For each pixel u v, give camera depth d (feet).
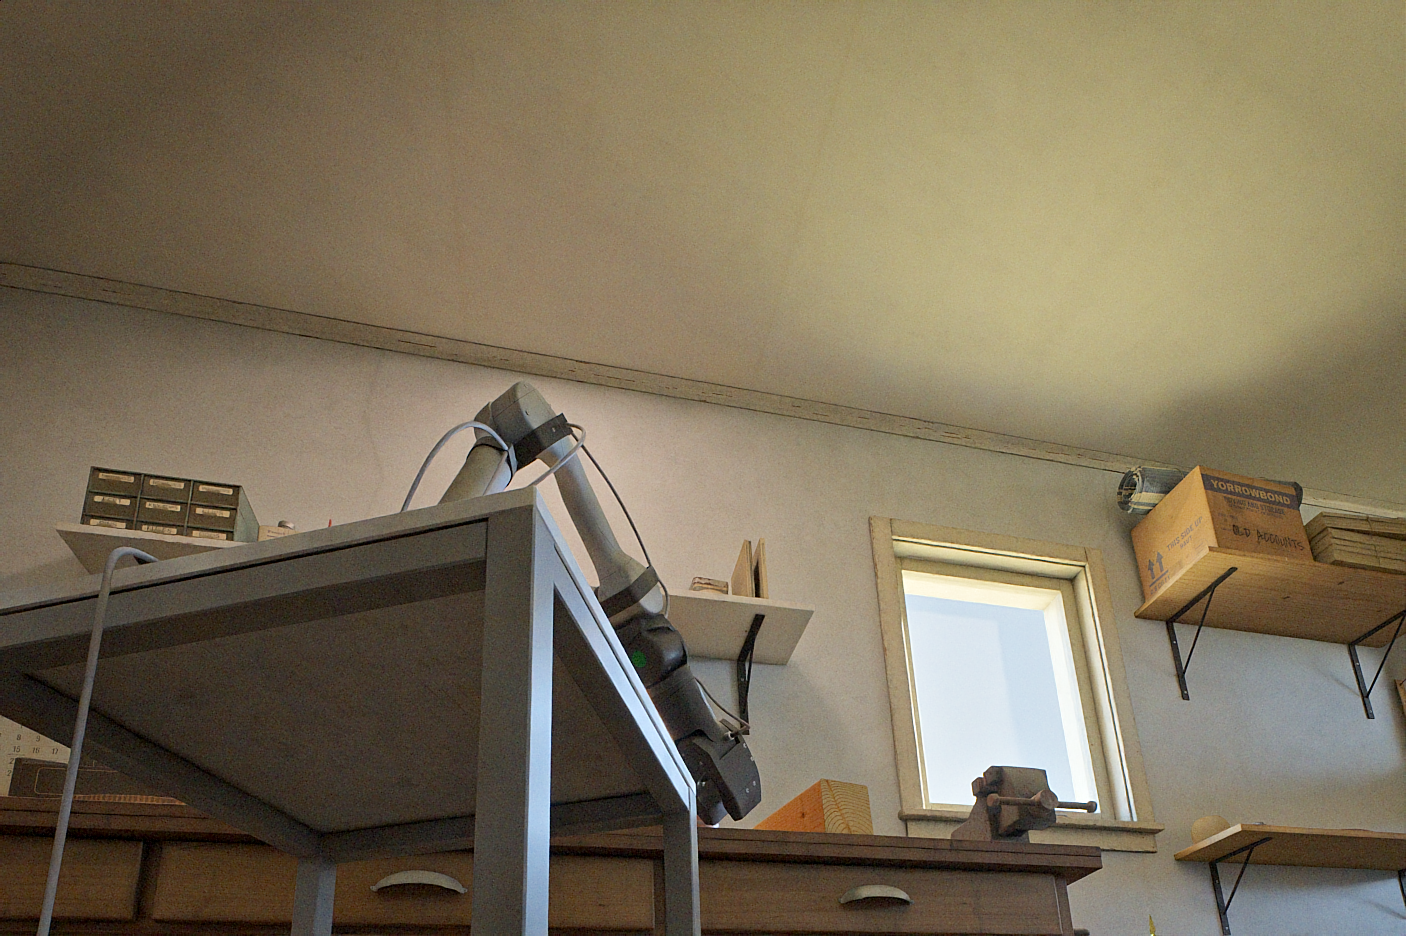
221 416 6.129
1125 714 7.278
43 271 6.006
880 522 7.225
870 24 4.877
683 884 2.637
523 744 1.380
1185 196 5.854
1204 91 5.254
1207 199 5.878
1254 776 7.503
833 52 4.997
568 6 4.745
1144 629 7.677
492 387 6.746
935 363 7.043
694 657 6.493
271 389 6.283
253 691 2.056
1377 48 5.014
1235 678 7.778
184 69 4.935
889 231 5.997
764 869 3.711
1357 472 8.430
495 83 5.076
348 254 6.000
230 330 6.338
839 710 6.667
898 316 6.624
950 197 5.796
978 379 7.210
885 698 6.800
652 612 3.335
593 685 1.939
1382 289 6.570
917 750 6.674
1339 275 6.448
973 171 5.646
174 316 6.262
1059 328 6.778
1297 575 7.172
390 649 1.913
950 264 6.242
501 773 1.374
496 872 1.330
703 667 6.488
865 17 4.845
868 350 6.902
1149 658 7.594
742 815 3.625
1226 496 7.089
